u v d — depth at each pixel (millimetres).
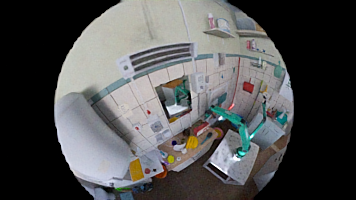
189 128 1068
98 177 171
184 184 981
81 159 117
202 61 643
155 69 494
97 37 172
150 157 870
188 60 574
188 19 349
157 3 186
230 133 892
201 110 1048
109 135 331
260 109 869
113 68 346
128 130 623
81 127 161
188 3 233
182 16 319
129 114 558
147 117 665
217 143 1470
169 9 251
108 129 357
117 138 403
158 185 1021
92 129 220
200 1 219
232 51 779
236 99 1546
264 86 756
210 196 669
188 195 790
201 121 1111
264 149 762
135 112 580
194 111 972
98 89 346
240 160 568
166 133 837
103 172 199
